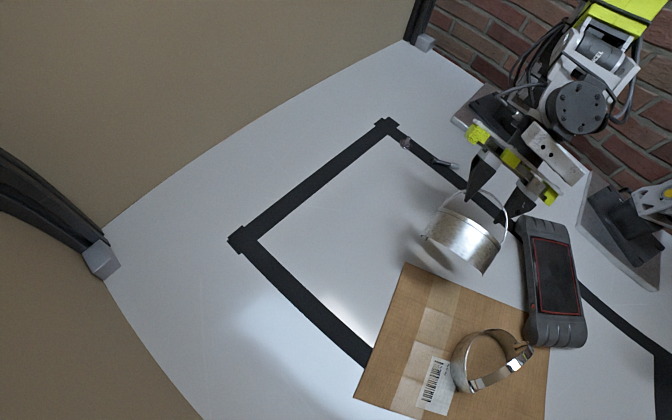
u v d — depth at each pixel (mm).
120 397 202
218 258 420
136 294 372
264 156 521
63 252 302
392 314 410
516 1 765
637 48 331
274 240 447
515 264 478
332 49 589
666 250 548
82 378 181
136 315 358
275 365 358
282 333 381
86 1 215
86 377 185
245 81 470
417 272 447
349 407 341
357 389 351
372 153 557
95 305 289
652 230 468
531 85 318
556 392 369
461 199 532
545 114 303
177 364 336
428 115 635
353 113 604
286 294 409
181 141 446
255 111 544
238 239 439
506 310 430
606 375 389
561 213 554
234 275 412
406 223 492
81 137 296
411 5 689
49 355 170
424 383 363
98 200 374
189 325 366
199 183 477
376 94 645
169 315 367
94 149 321
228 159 509
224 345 361
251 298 399
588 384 379
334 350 378
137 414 204
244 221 456
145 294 375
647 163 759
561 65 279
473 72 1044
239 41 400
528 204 359
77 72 247
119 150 357
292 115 579
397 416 339
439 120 632
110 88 290
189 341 355
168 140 422
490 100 664
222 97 454
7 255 203
